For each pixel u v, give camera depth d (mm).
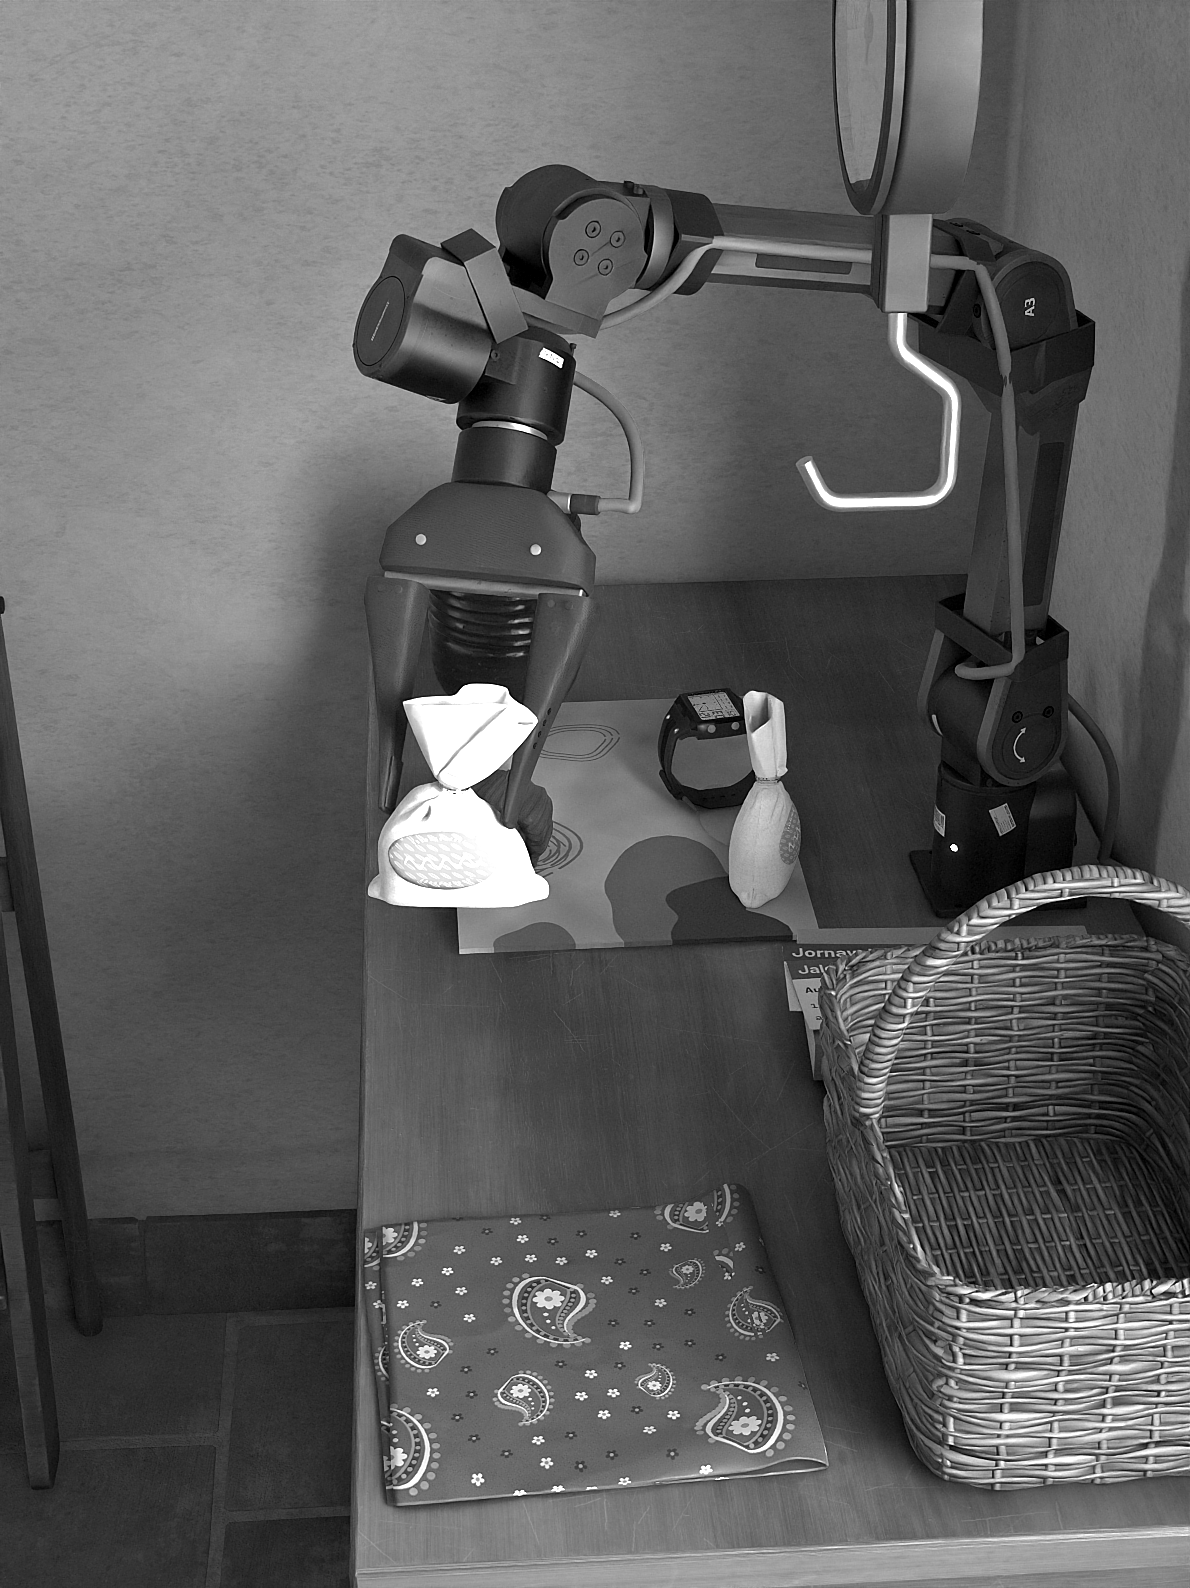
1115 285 1759
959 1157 1436
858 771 1857
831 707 1947
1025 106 2002
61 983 2335
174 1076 2390
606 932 1657
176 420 2092
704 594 2131
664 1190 1426
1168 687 1666
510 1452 1238
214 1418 2378
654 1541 1193
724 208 1422
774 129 2014
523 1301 1337
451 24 1959
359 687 2216
